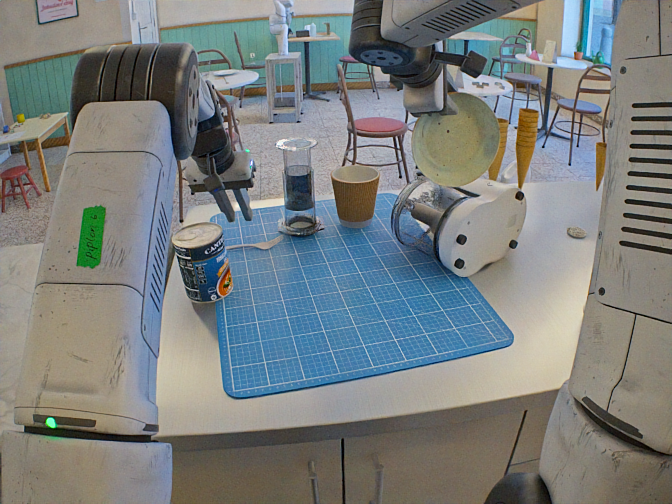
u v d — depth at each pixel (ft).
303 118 17.030
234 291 3.007
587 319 0.842
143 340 1.008
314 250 3.404
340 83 10.202
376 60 1.762
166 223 1.247
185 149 1.352
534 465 2.712
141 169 1.123
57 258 0.997
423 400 2.251
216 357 2.519
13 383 2.289
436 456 2.506
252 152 14.148
